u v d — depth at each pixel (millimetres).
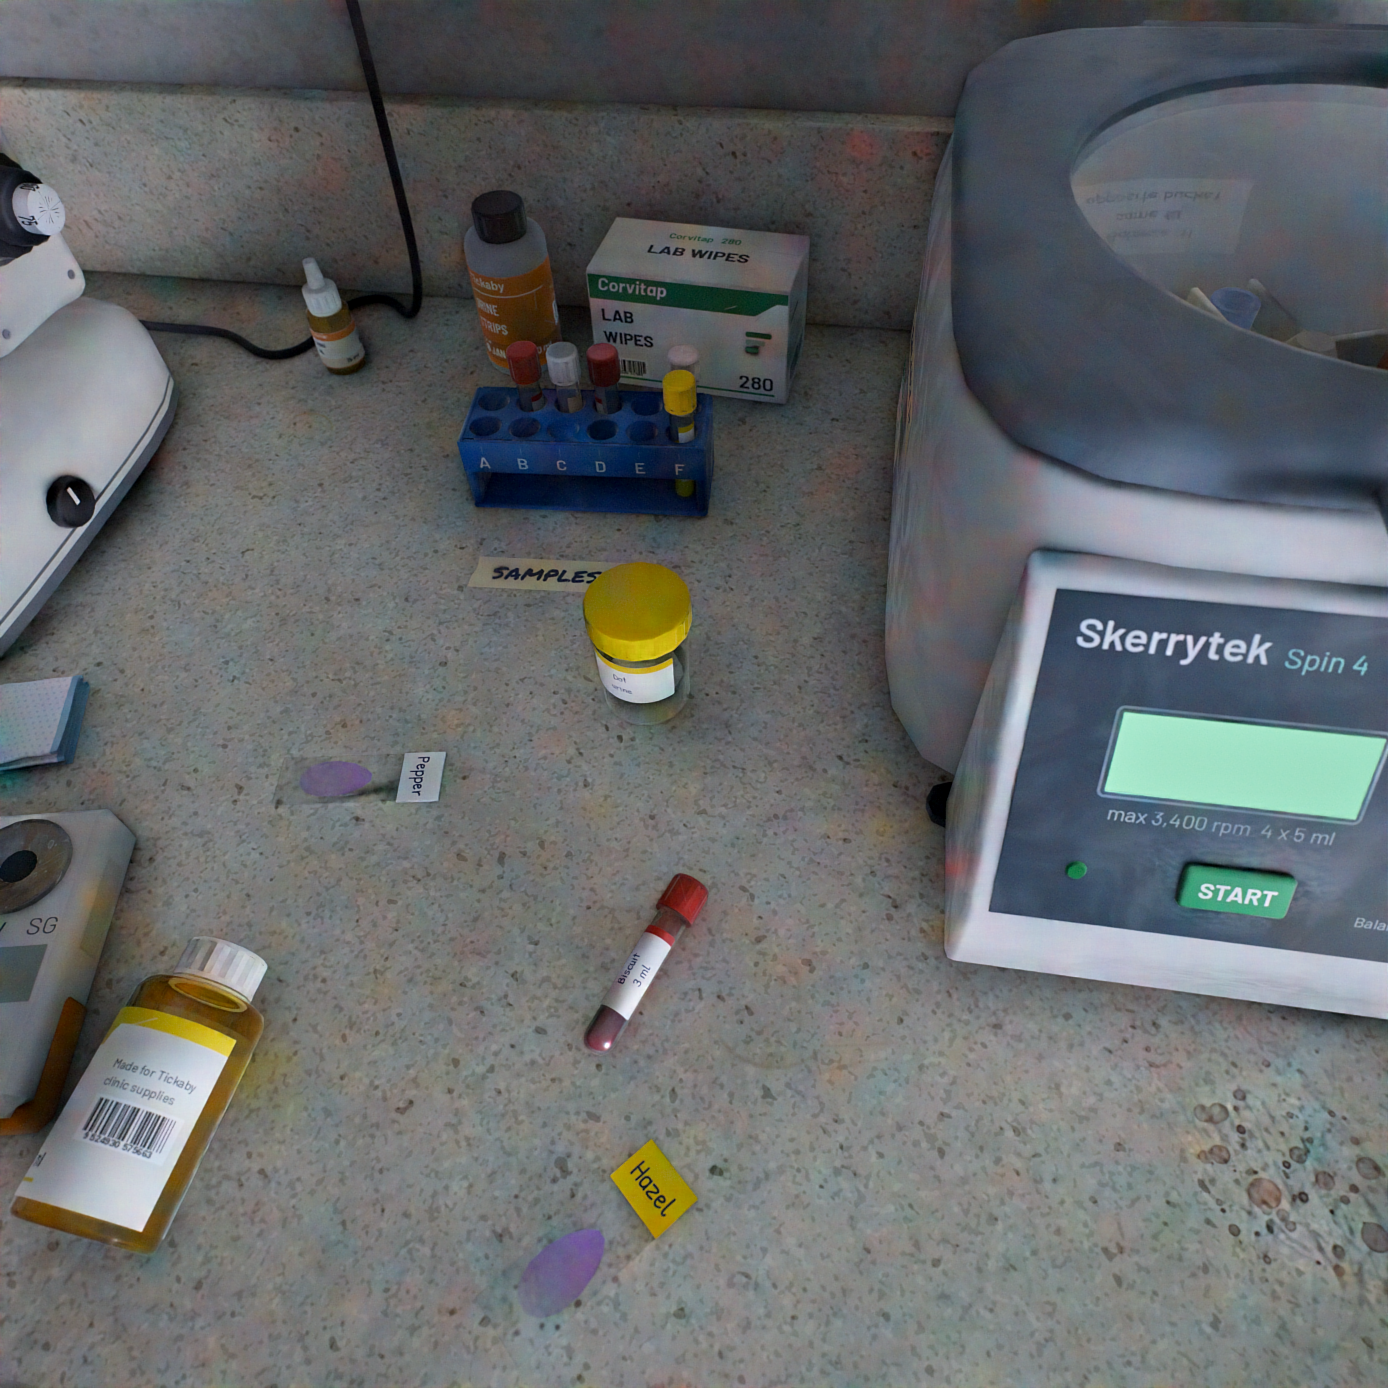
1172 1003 381
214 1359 325
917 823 432
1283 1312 321
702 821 436
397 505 565
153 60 613
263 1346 326
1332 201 335
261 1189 355
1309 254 319
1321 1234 334
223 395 633
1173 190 347
